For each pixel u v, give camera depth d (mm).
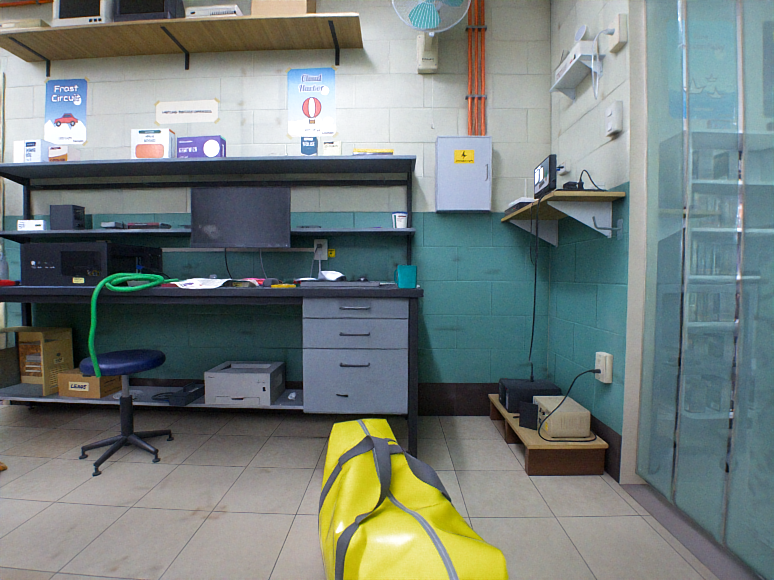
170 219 2099
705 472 1453
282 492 1347
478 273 2075
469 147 1961
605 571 966
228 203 1733
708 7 1994
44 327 2026
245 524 1164
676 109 2018
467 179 1967
